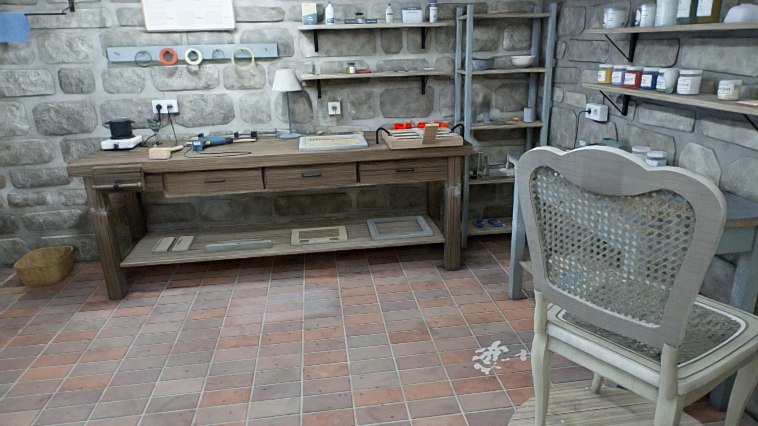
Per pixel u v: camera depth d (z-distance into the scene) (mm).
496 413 2165
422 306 3050
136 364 2565
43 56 3359
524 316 2911
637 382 1149
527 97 3900
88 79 3432
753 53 1959
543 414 1412
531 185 1182
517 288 3071
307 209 3928
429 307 3040
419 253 3806
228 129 3677
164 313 3056
